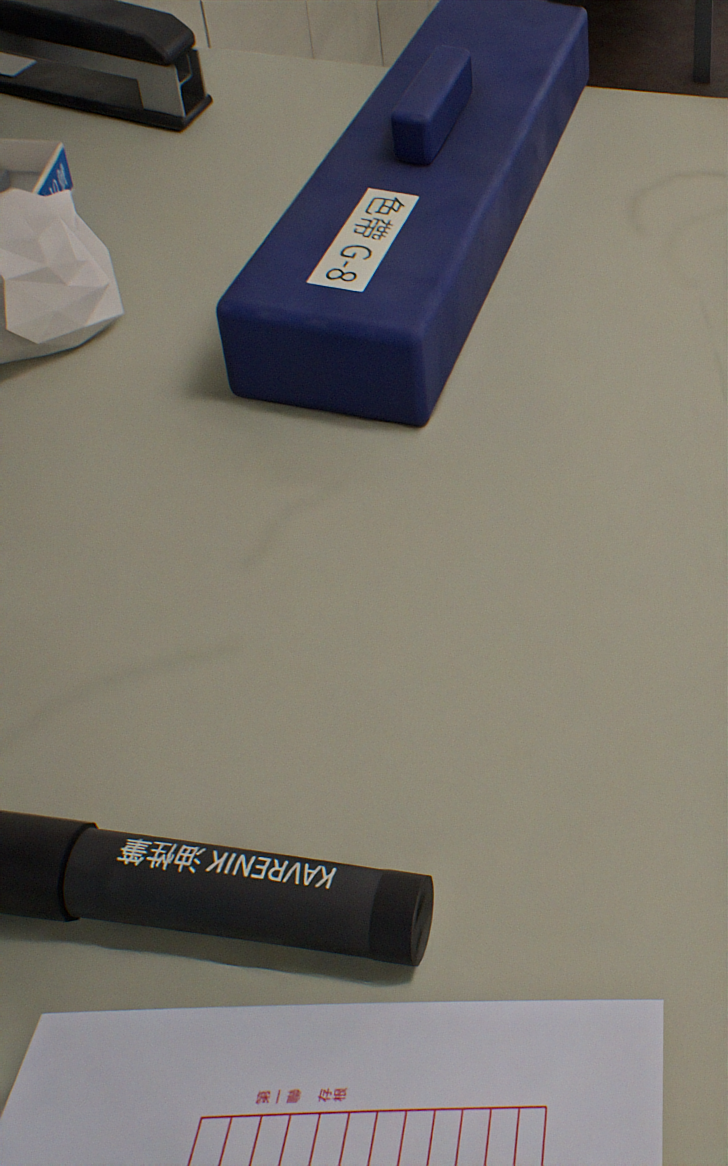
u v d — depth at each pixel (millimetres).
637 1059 295
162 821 335
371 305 443
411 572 403
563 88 598
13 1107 282
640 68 2667
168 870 306
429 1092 287
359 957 311
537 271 528
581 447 450
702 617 396
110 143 575
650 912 324
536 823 340
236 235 531
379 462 438
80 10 577
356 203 489
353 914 302
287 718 360
